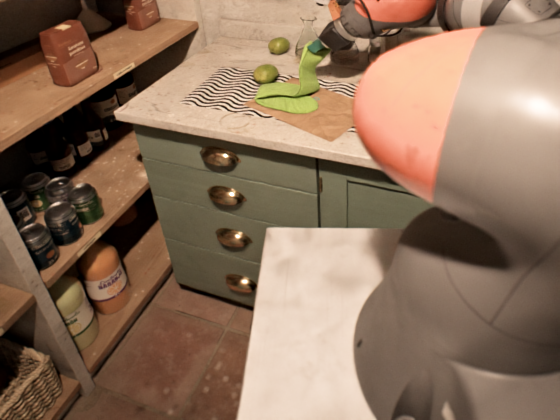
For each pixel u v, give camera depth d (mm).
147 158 1168
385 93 338
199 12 1458
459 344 363
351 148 903
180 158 1120
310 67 1090
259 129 972
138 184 1308
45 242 1023
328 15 1337
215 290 1360
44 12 1387
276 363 496
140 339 1346
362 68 1226
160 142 1116
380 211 997
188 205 1202
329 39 993
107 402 1195
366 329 487
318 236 656
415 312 394
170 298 1467
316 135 944
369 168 938
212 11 1466
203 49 1371
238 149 1038
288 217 1094
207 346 1322
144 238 1587
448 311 366
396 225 1002
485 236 375
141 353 1309
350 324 534
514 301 326
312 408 455
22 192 1145
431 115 306
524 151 270
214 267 1302
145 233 1608
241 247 1214
